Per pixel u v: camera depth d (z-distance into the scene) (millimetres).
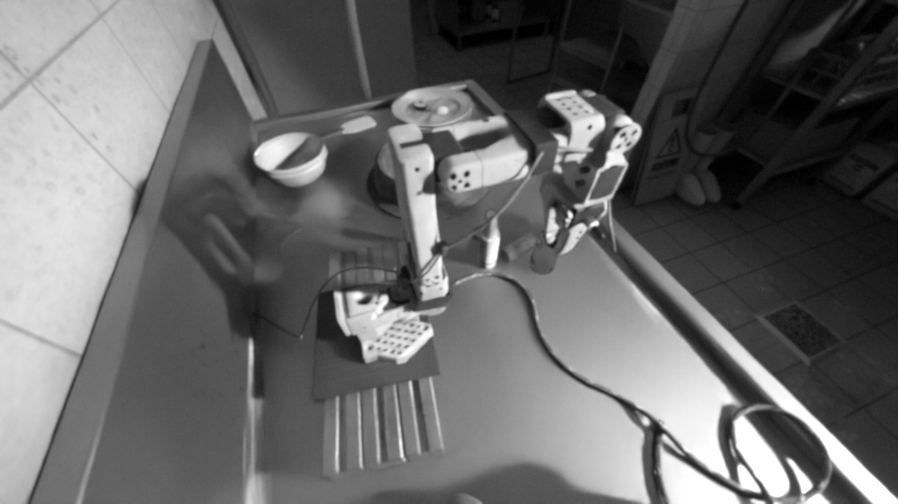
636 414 384
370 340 387
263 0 1588
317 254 559
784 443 360
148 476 232
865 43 1358
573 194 309
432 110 825
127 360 243
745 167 2078
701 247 1672
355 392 371
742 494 333
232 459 332
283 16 1655
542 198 345
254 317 483
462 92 932
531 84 2932
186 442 277
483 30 3401
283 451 372
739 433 368
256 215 627
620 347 437
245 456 357
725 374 410
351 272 480
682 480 343
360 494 344
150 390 256
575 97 260
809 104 1723
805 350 1309
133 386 242
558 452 362
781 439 363
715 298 1480
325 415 356
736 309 1441
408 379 373
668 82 1486
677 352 430
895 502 311
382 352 377
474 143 267
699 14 1281
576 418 384
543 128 243
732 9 1316
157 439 249
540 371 420
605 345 440
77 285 254
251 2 1580
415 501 339
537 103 2702
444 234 580
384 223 602
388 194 611
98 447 203
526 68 3158
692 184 1829
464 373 422
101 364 234
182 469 264
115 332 250
